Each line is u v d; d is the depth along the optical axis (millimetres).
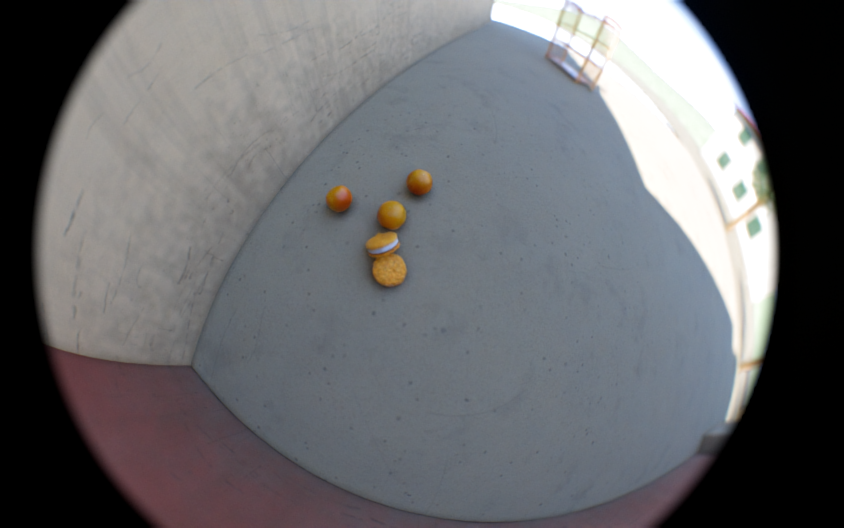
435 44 1097
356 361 453
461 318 491
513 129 760
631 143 888
